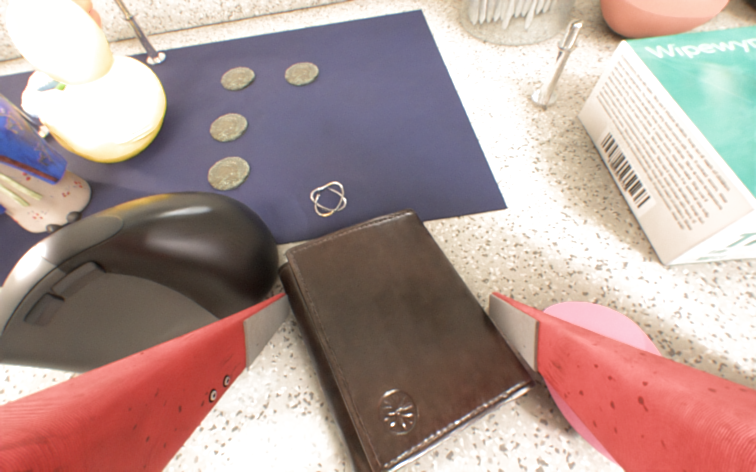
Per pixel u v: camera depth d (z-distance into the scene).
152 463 0.067
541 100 0.226
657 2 0.218
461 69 0.255
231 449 0.138
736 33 0.171
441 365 0.130
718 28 0.255
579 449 0.129
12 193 0.181
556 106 0.226
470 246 0.177
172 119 0.252
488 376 0.129
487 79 0.246
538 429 0.133
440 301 0.145
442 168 0.205
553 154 0.205
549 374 0.098
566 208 0.184
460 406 0.122
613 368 0.071
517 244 0.176
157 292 0.134
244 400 0.148
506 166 0.203
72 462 0.050
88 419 0.054
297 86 0.260
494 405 0.124
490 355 0.133
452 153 0.211
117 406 0.059
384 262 0.153
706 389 0.056
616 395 0.070
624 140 0.180
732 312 0.150
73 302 0.117
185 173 0.222
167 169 0.225
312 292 0.142
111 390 0.060
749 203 0.122
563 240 0.175
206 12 0.311
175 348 0.081
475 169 0.203
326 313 0.137
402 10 0.307
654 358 0.070
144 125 0.215
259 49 0.292
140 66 0.227
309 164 0.216
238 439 0.140
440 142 0.217
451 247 0.178
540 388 0.140
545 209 0.185
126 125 0.205
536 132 0.215
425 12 0.302
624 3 0.229
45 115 0.178
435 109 0.233
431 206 0.192
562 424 0.133
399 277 0.149
